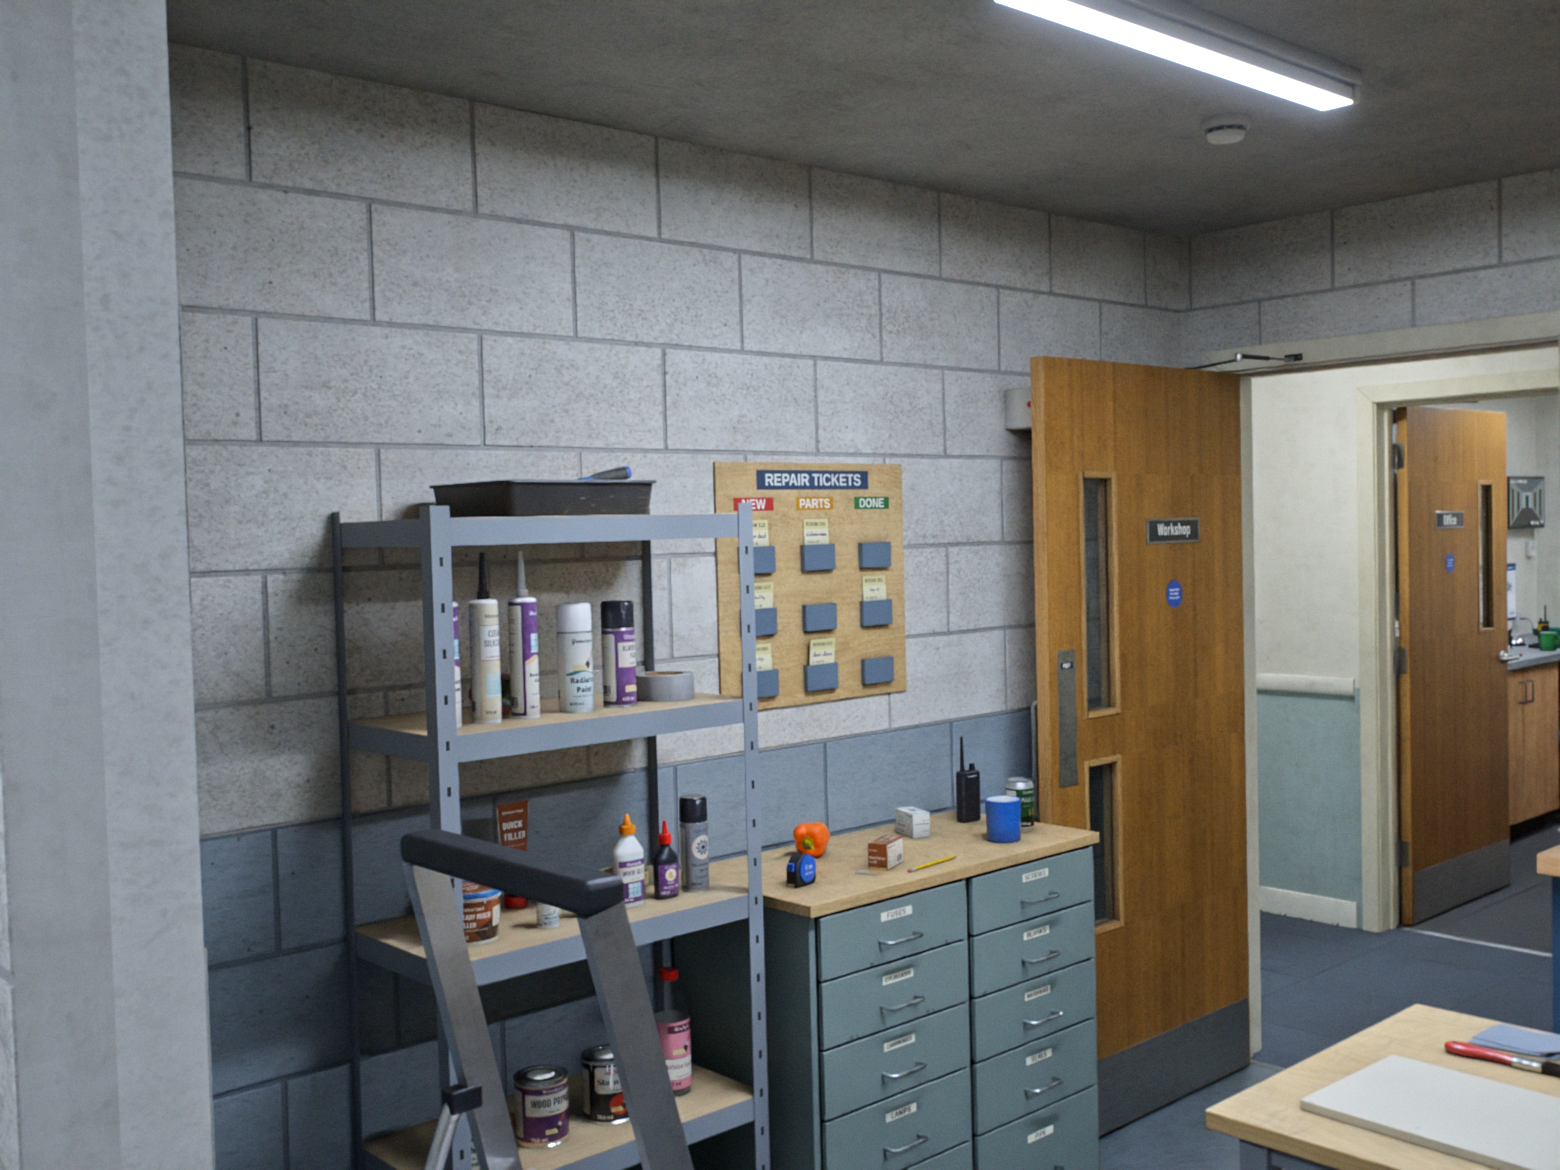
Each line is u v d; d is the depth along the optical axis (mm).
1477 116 3223
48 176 977
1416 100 3086
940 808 3836
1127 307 4357
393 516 2808
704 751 3315
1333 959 5524
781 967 2984
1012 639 4022
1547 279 3757
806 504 3502
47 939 981
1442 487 6063
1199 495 4255
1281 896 6161
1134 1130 4023
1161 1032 4153
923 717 3790
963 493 3884
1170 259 4500
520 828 2882
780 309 3453
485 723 2638
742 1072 3088
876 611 3641
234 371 2604
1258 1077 4380
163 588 1028
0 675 962
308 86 2689
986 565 3947
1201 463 4260
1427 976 5292
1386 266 4059
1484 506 6401
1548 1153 1765
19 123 965
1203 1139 3953
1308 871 6083
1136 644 4057
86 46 992
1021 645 4047
